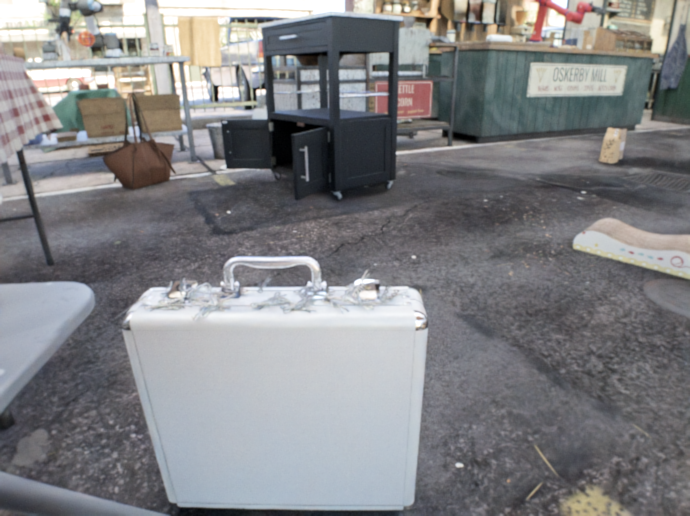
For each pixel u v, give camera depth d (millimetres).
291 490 679
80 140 3082
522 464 789
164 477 673
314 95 3274
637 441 826
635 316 1253
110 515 397
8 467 782
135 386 1003
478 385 994
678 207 2244
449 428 876
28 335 371
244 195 2529
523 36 6098
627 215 2122
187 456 654
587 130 4755
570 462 788
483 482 756
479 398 955
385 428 625
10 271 1602
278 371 587
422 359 578
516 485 748
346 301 585
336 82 2132
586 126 4653
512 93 4036
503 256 1671
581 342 1140
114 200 2489
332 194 2518
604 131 4893
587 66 4334
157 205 2375
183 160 3579
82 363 1082
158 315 565
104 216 2211
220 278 1527
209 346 573
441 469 785
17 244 1864
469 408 927
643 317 1246
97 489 745
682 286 1418
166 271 1586
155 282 1504
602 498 715
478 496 730
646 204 2295
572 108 4461
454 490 743
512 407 926
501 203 2321
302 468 659
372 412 613
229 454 650
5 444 833
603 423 874
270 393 602
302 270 1579
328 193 2539
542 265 1591
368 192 2550
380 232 1931
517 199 2389
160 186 2771
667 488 725
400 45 3495
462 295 1391
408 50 3542
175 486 681
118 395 974
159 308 579
